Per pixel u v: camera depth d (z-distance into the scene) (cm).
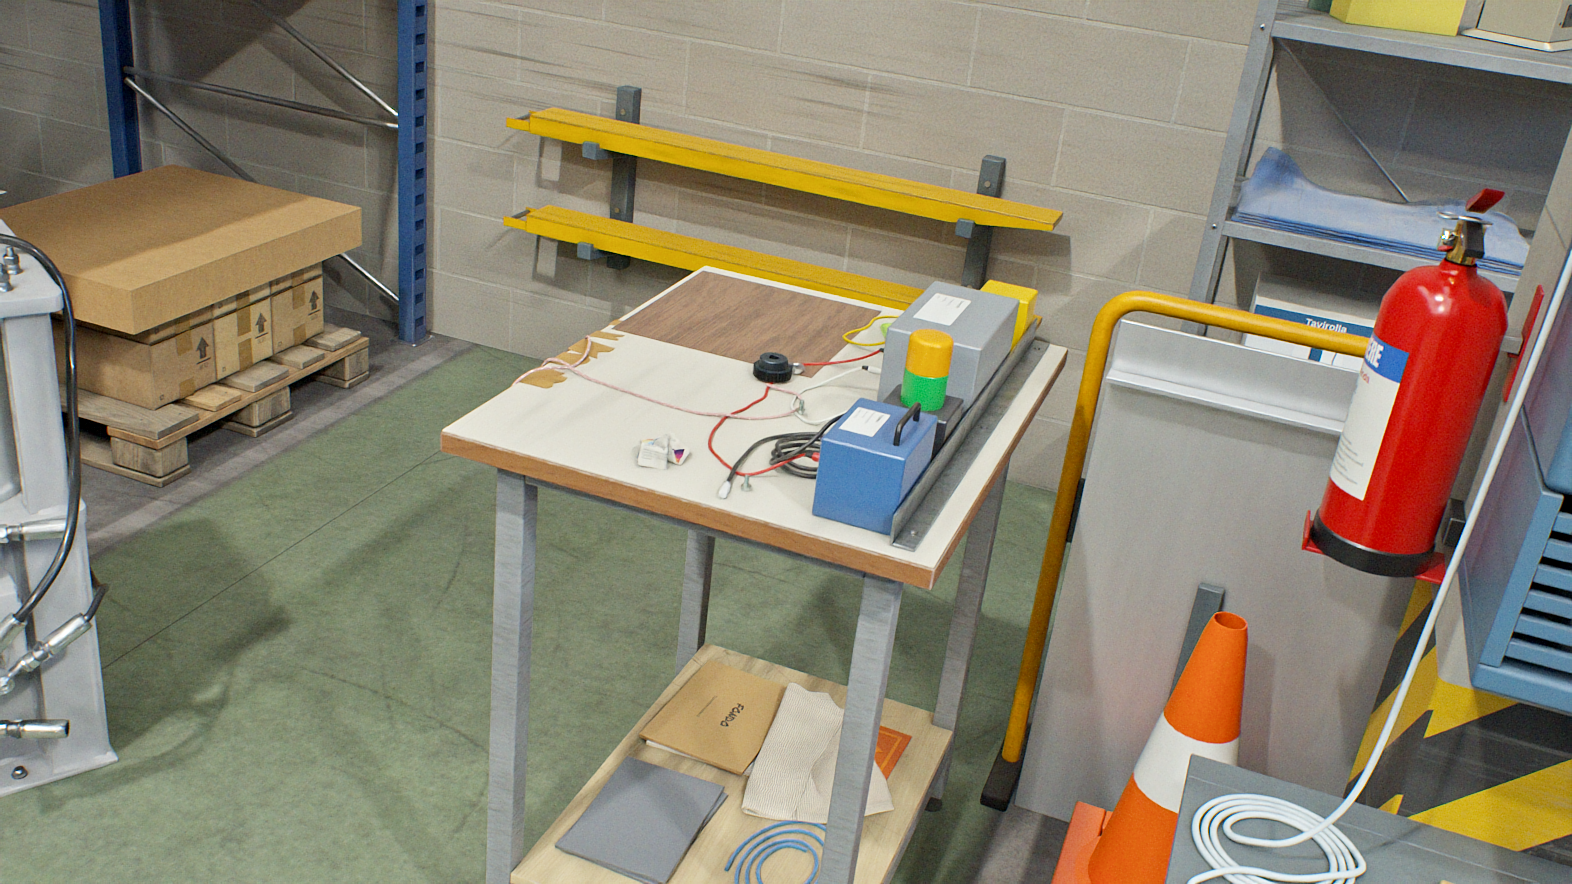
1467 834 178.6
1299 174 318.1
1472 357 171.3
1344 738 231.9
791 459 172.4
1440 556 190.5
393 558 315.9
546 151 401.1
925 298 203.1
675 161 366.4
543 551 325.7
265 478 342.5
